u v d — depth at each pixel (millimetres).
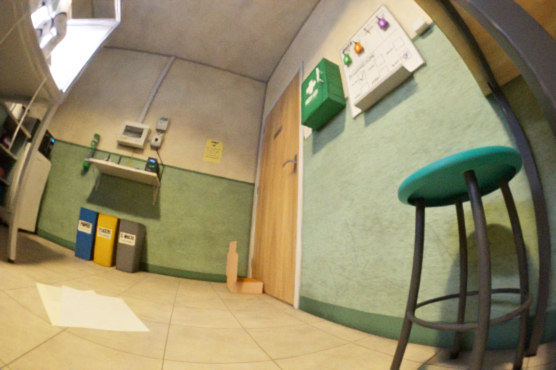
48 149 1247
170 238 1897
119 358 251
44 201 1242
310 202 1267
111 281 896
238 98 2819
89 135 1726
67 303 356
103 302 536
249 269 2046
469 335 297
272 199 1876
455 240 453
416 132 659
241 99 2836
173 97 2377
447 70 530
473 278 363
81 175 1582
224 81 2810
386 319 583
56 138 1469
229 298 1260
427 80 618
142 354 315
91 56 737
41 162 1112
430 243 531
